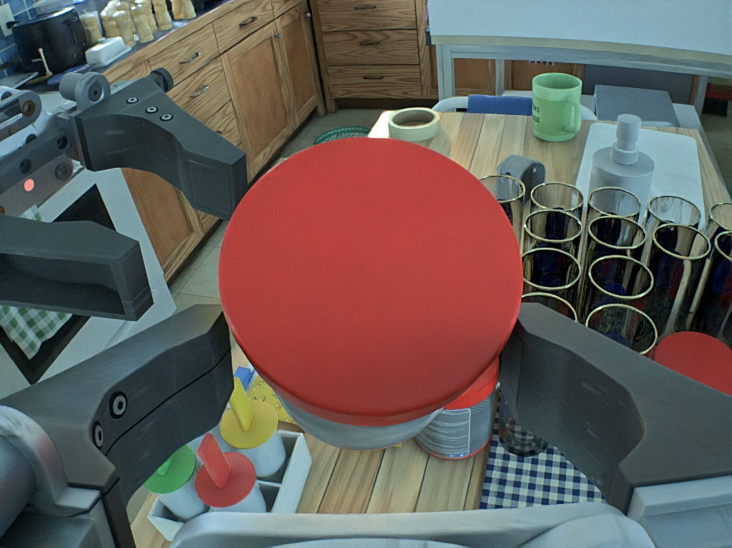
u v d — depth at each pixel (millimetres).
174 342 121
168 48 1869
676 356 408
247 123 2495
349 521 51
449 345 126
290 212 139
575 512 51
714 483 70
